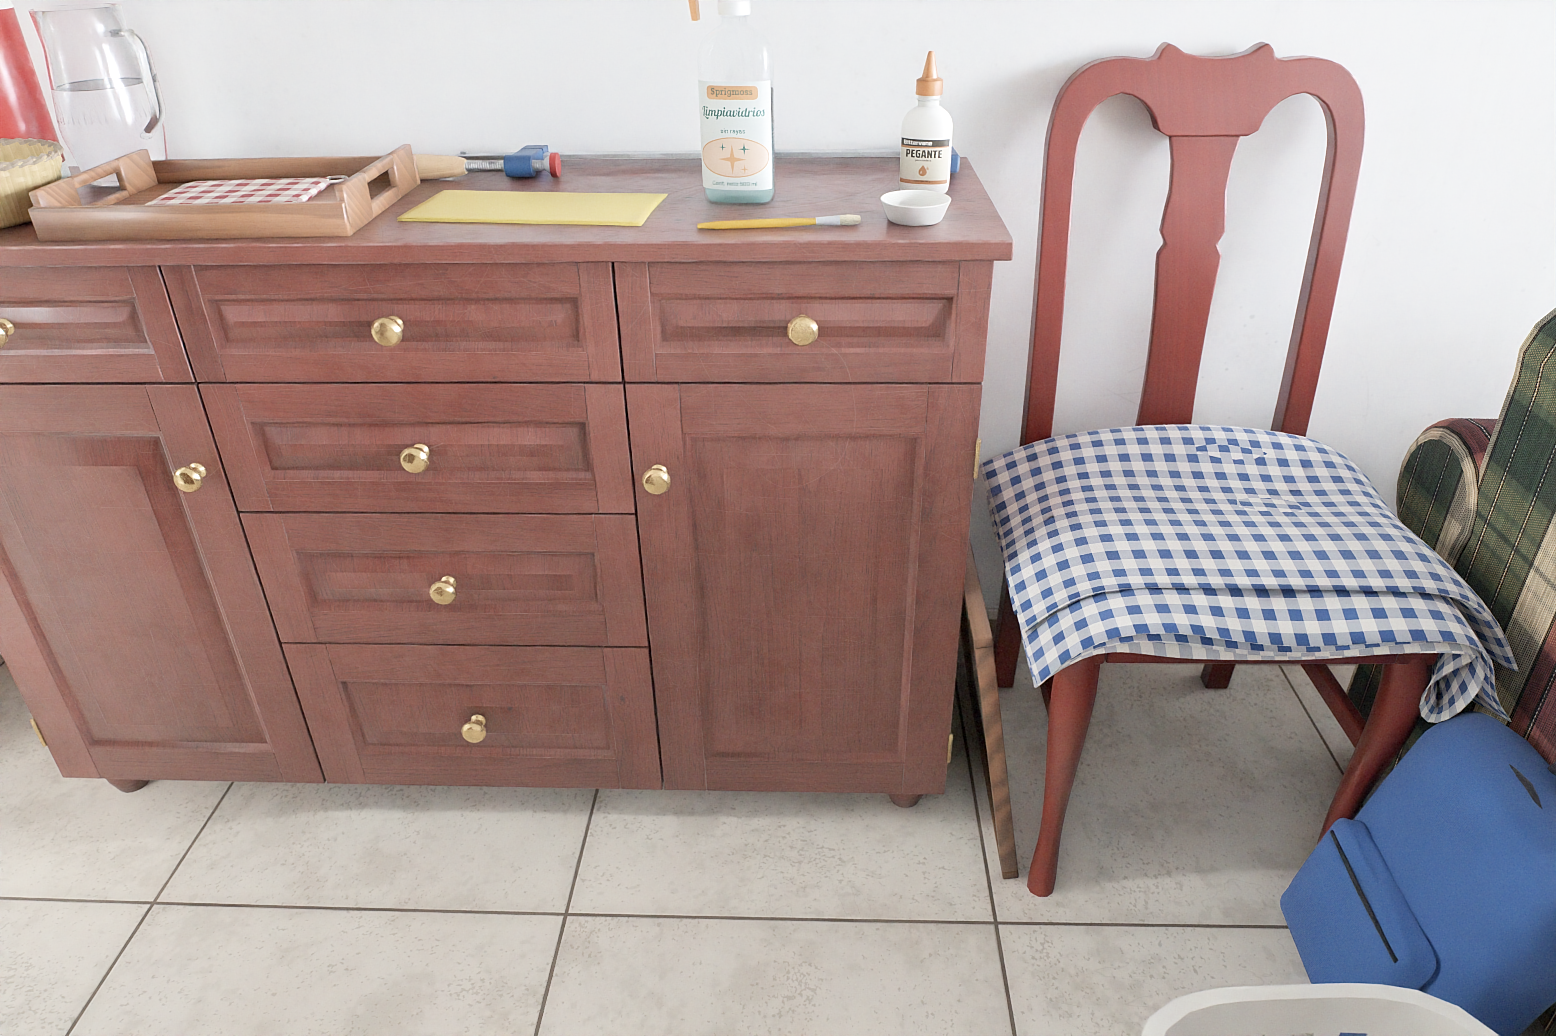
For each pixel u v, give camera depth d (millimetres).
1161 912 1375
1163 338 1433
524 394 1172
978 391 1151
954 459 1195
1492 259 1448
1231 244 1451
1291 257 1457
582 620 1332
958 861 1454
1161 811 1528
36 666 1405
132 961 1329
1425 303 1484
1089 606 1155
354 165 1282
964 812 1532
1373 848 1196
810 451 1202
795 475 1214
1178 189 1354
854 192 1227
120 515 1276
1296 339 1430
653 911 1389
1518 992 1028
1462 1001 1048
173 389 1183
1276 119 1364
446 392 1174
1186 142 1333
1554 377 1130
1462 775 1105
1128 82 1303
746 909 1390
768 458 1207
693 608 1316
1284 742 1647
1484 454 1275
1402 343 1516
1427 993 1081
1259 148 1384
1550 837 1013
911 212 1083
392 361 1157
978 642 1218
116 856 1478
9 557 1323
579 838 1500
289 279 1112
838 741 1428
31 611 1364
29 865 1465
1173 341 1434
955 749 1646
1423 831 1130
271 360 1161
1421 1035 977
